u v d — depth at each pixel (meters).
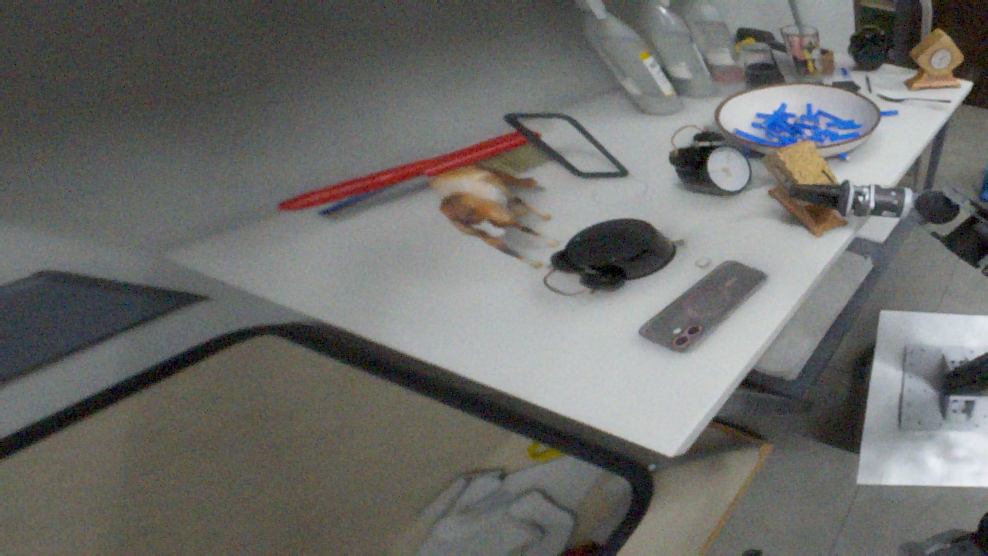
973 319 0.899
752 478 0.873
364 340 0.610
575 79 0.727
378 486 0.676
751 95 0.712
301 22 0.438
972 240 0.439
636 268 0.431
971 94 2.628
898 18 2.336
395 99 0.529
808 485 0.955
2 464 0.373
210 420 0.479
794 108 0.769
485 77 0.606
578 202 0.534
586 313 0.412
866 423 0.704
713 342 0.402
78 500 0.419
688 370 0.378
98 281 0.388
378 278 0.416
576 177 0.572
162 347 0.447
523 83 0.655
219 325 0.477
